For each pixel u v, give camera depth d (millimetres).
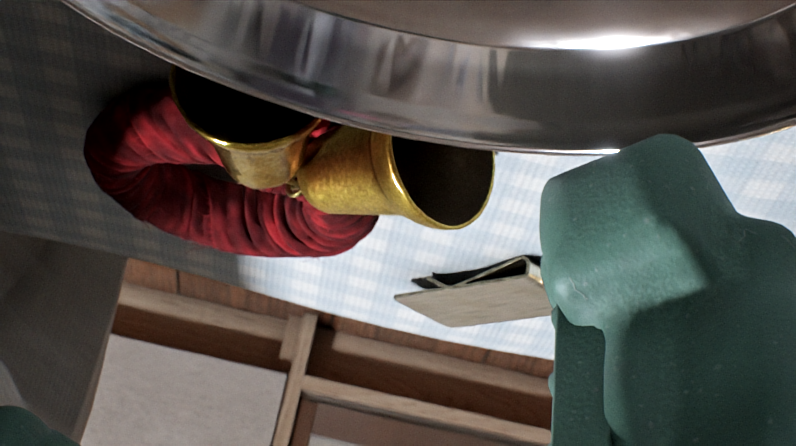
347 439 2248
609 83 336
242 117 386
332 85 346
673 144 156
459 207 381
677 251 149
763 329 144
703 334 147
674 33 328
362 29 347
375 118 347
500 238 459
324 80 346
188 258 532
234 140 388
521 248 462
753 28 316
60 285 631
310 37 346
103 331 628
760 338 143
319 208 391
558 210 156
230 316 2323
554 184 159
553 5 335
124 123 409
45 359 611
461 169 386
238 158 366
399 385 2312
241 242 453
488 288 474
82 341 621
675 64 329
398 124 347
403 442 2253
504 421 2261
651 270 150
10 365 601
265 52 344
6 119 454
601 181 155
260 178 375
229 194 454
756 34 316
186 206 450
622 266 151
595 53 338
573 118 339
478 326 525
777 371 140
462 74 346
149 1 333
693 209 151
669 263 149
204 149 403
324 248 442
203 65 340
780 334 143
